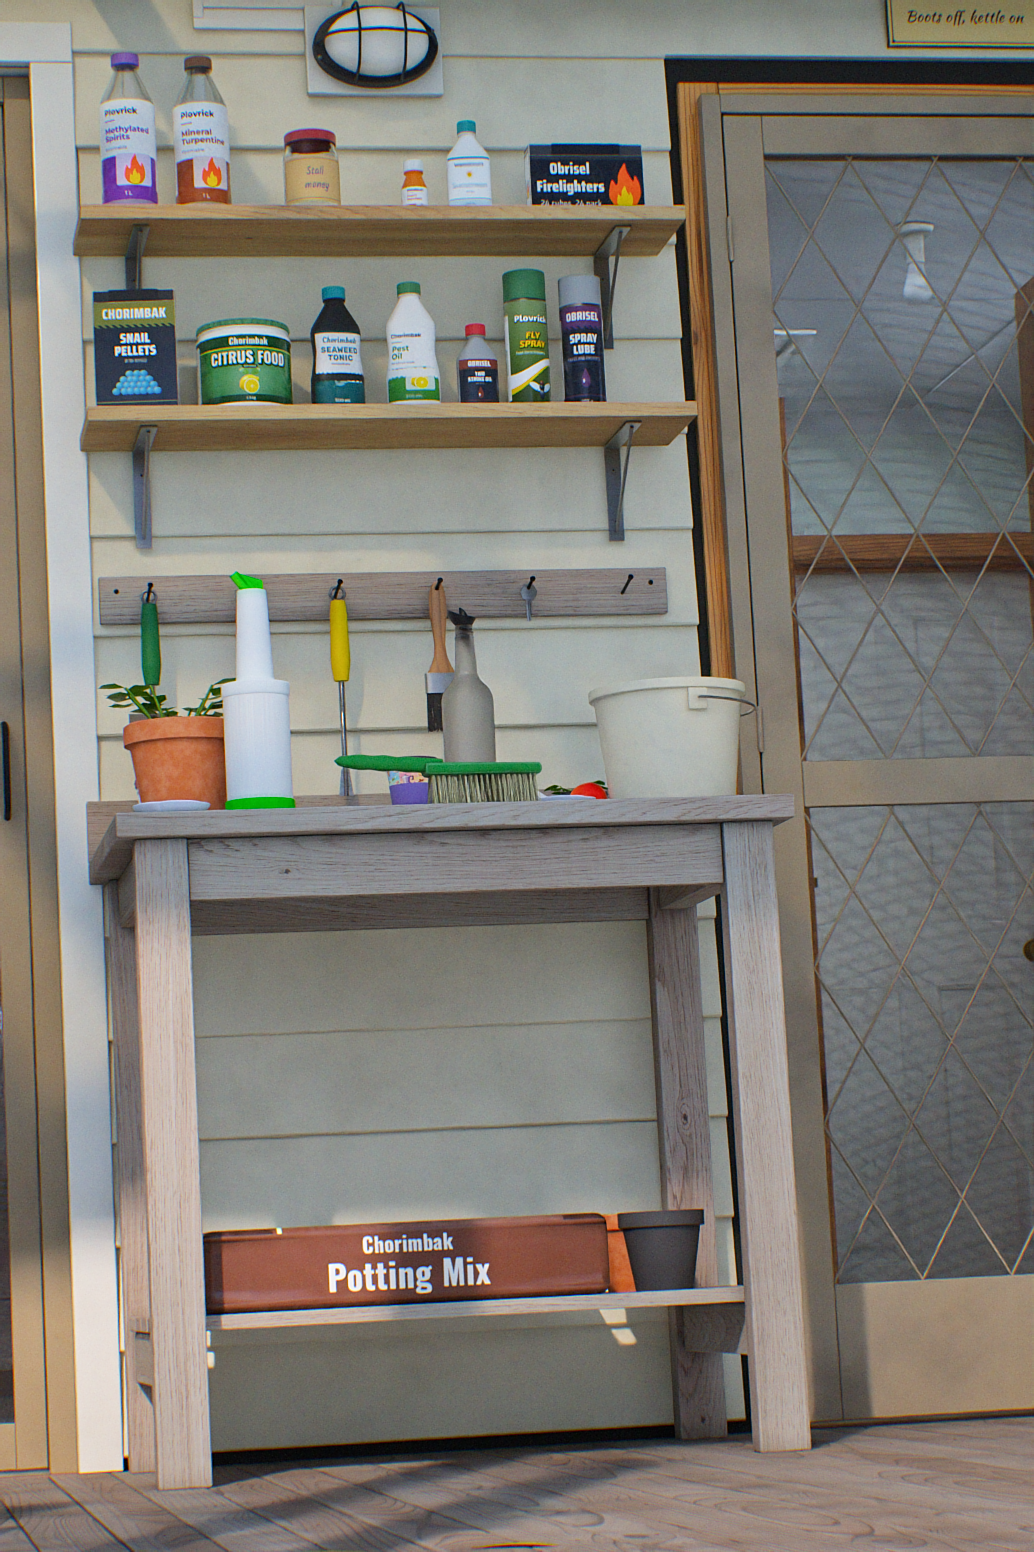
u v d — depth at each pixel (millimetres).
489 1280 4921
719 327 5645
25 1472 5298
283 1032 5404
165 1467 4737
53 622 5423
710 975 5536
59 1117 5379
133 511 5477
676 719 5026
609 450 5613
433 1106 5430
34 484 5505
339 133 5616
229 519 5500
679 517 5625
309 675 5494
